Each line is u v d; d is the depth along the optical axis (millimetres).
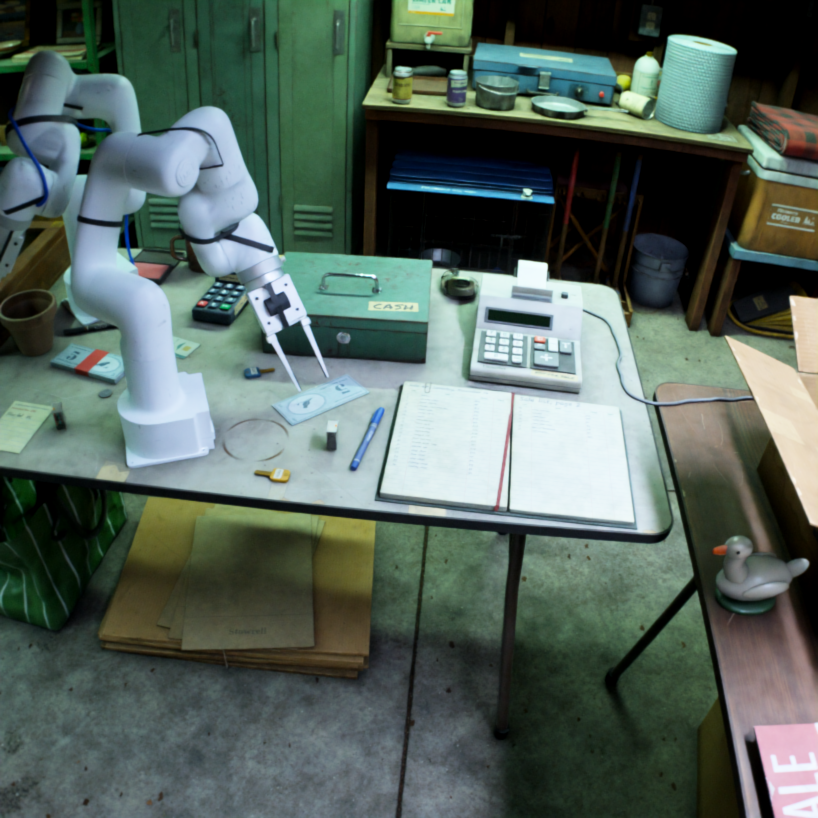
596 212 3472
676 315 3129
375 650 1796
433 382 1385
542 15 2942
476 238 3504
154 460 1171
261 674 1718
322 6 2484
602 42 2989
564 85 2674
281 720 1629
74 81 1216
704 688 1745
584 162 3328
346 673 1726
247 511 2009
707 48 2399
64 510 1662
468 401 1323
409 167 2805
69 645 1722
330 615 1778
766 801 787
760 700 897
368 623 1768
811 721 871
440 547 2067
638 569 2040
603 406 1341
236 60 2617
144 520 1965
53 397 1285
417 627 1861
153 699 1636
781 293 3081
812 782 781
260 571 1850
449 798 1509
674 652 1828
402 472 1175
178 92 2699
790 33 2865
